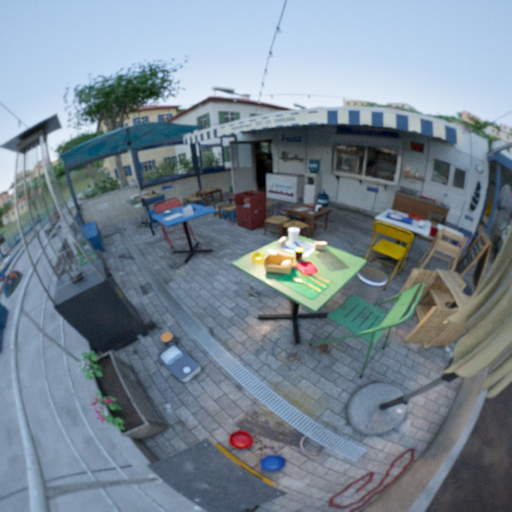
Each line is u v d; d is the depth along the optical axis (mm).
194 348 1513
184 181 5519
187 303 1987
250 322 1755
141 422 738
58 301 928
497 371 155
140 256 2915
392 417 799
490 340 227
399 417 783
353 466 554
